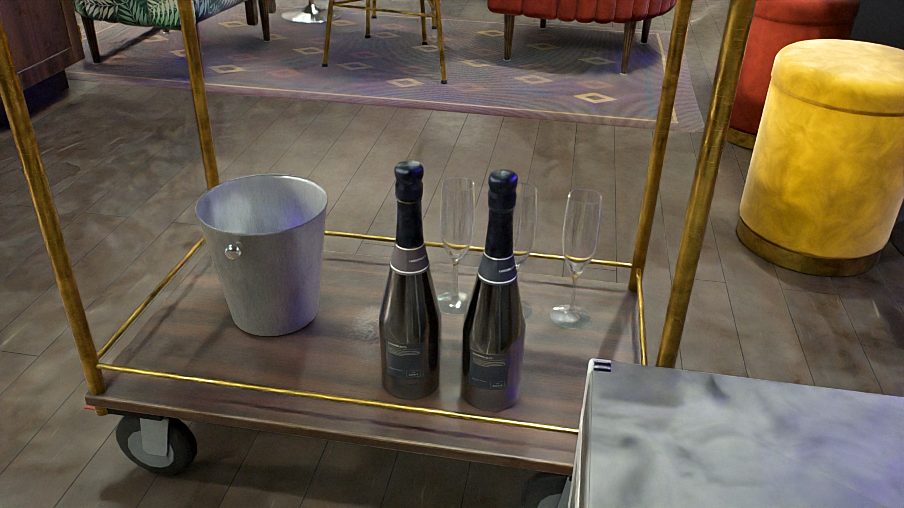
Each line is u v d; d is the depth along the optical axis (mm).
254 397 1065
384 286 1306
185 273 1668
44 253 1725
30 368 1391
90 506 1132
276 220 1245
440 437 1008
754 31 2169
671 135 2390
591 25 3469
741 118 2288
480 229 1860
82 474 1183
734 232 1874
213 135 2313
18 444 1233
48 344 1451
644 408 669
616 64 2973
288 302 1148
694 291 1651
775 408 673
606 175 2134
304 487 1171
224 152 2210
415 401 1065
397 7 3670
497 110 2528
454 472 1203
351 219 1889
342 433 1013
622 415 661
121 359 1128
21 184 2011
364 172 2117
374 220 1887
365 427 1020
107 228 1826
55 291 1600
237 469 1199
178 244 1771
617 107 2575
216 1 2651
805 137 1592
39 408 1304
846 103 1514
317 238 1129
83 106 2492
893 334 1535
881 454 629
